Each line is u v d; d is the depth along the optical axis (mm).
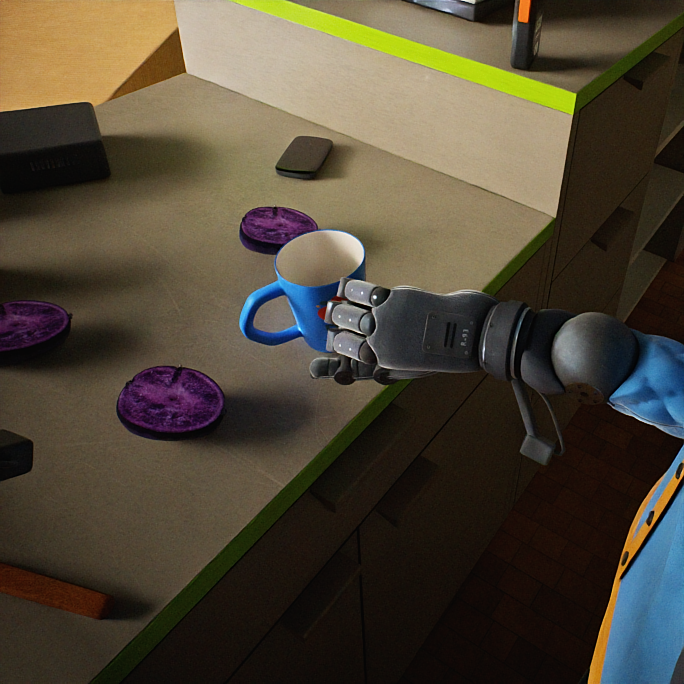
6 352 692
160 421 646
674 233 2150
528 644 1290
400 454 844
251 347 771
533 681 1242
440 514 1067
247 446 670
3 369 714
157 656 559
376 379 599
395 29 1039
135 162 1037
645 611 357
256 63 1188
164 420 648
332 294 707
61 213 924
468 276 904
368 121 1126
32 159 934
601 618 1341
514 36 937
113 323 779
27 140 948
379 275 888
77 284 822
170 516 607
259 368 748
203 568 575
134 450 655
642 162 1374
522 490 1507
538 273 1056
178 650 582
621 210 1329
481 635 1295
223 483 637
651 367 541
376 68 1065
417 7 1123
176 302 814
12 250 857
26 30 1931
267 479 645
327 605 743
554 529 1479
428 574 1126
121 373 725
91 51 1858
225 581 606
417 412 843
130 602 548
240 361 753
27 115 999
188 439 654
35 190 958
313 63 1124
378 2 1124
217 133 1126
